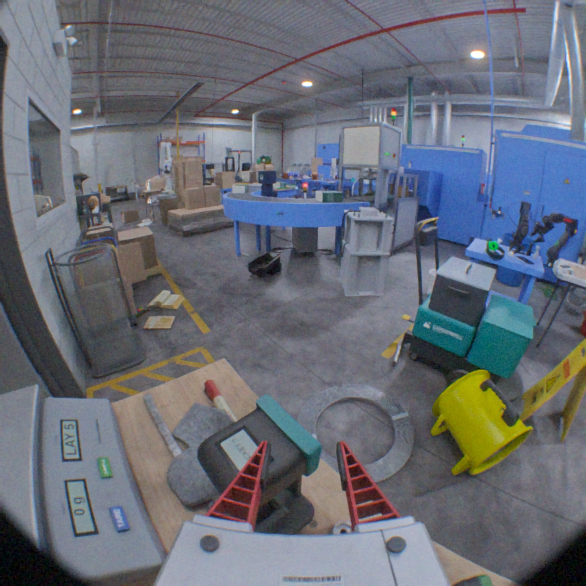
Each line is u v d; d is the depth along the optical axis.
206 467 0.140
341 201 3.068
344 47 6.261
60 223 1.630
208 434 0.324
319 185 9.631
